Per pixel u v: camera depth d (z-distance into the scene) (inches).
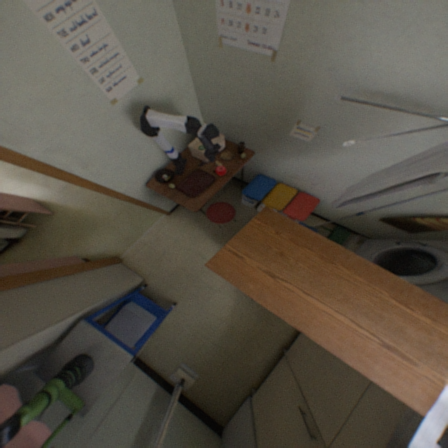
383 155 24.59
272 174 47.76
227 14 18.20
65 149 22.14
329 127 24.77
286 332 51.79
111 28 17.48
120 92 22.29
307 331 19.51
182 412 45.38
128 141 28.59
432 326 18.60
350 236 57.95
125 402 41.16
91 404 29.67
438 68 14.33
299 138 29.79
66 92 18.31
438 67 14.27
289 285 21.04
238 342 52.18
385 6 12.80
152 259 61.85
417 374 17.59
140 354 53.64
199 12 19.41
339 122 23.28
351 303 19.90
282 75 21.28
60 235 67.92
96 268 51.06
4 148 17.50
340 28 15.02
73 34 15.79
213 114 35.78
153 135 25.92
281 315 20.20
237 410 47.61
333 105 21.55
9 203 59.99
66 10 14.56
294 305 20.37
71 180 25.46
